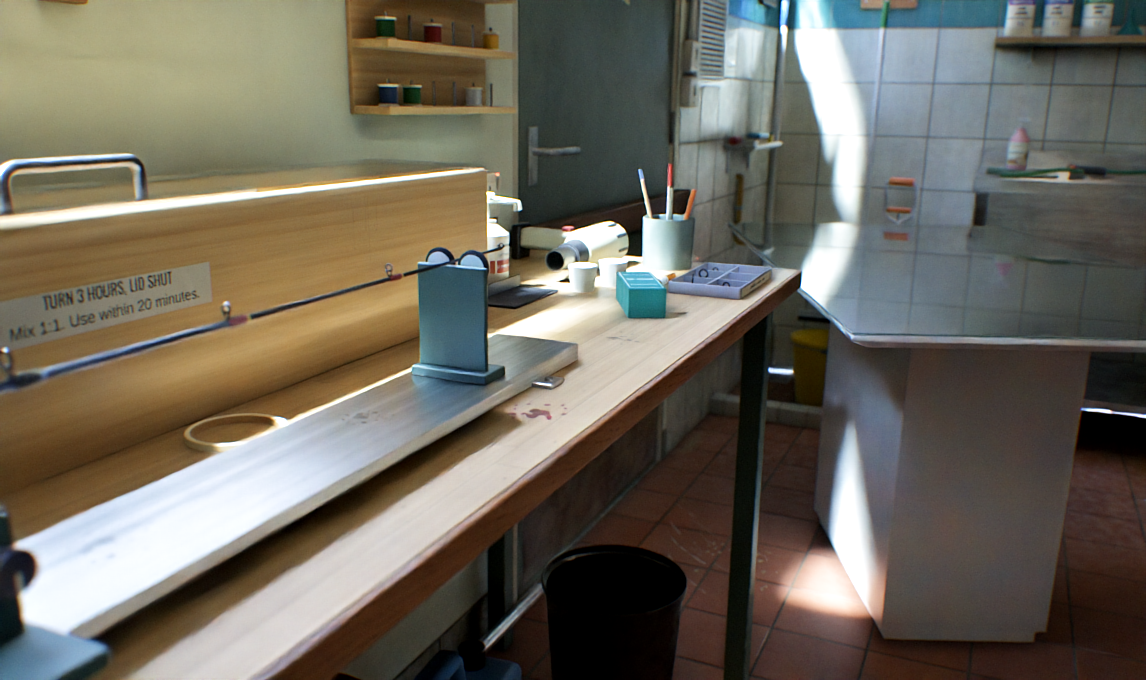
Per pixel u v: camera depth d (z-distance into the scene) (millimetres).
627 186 2545
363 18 1437
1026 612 2060
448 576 630
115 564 546
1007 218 3106
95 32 1038
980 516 2005
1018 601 2054
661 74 2680
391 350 1087
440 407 827
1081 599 2282
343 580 573
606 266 1466
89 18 1029
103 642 505
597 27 2245
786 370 4151
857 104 3793
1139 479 3022
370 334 1060
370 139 1500
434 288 898
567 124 2158
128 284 758
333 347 1003
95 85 1046
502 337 1072
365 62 1454
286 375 941
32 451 699
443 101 1661
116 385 760
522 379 938
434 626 1871
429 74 1613
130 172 1101
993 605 2057
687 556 2455
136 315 769
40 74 986
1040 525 2009
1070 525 2683
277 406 887
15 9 953
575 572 1847
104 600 488
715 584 2317
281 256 915
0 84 949
